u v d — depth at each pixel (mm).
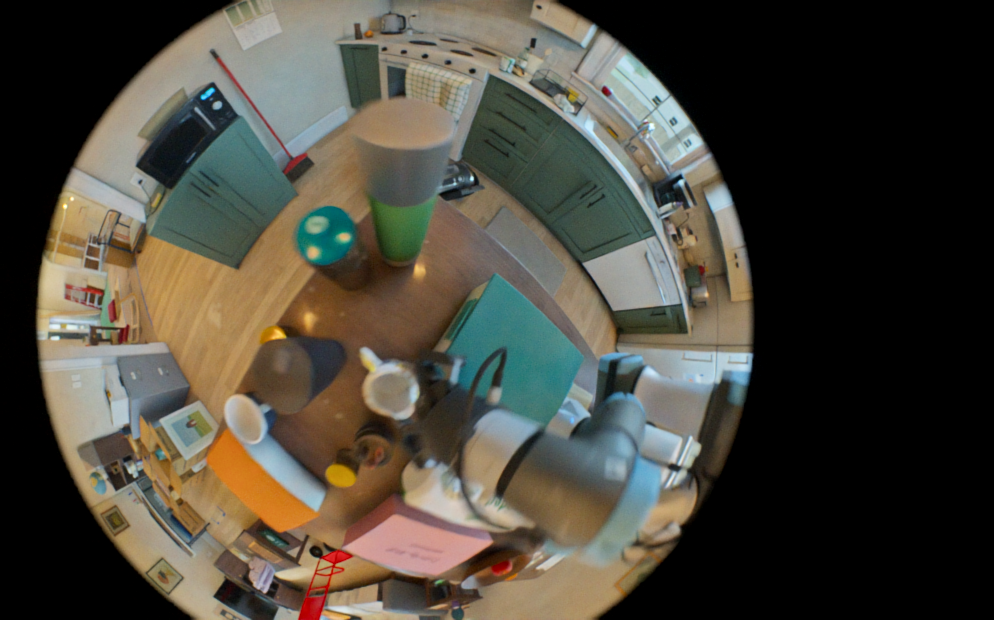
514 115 640
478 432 126
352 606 704
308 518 261
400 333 366
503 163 1037
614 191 534
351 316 368
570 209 918
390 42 430
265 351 192
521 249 1286
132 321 1285
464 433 125
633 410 78
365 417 361
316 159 1333
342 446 359
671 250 373
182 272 1311
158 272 1318
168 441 730
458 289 368
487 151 1033
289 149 1197
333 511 352
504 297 274
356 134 102
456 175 1058
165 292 1306
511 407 268
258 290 1295
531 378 269
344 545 285
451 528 301
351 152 1333
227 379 1273
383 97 956
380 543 280
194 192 572
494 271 369
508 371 270
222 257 1062
